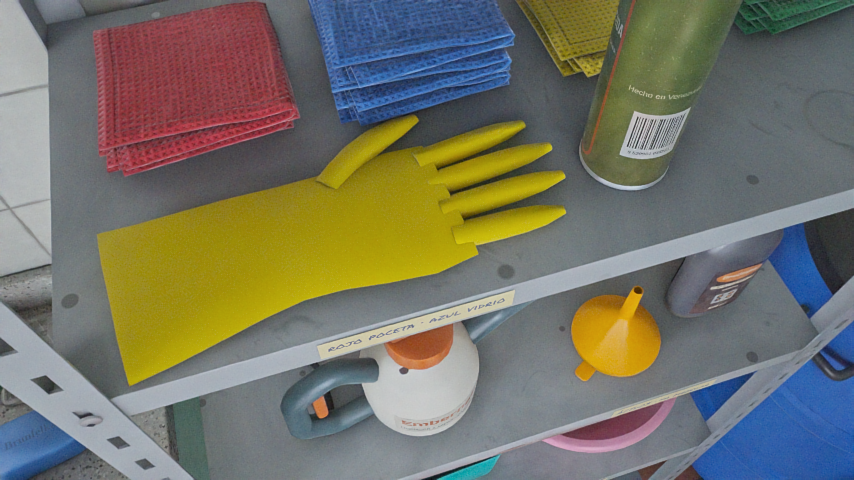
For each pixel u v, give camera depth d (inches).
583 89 21.26
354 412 29.45
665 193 19.07
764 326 32.87
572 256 17.96
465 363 27.32
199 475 34.64
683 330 32.77
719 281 29.96
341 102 19.98
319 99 21.06
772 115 20.65
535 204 18.87
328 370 25.50
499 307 18.21
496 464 44.07
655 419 41.21
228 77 19.95
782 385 46.83
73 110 20.83
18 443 29.11
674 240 18.28
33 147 27.29
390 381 26.76
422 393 26.63
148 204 18.90
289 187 18.80
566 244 18.16
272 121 19.26
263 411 30.66
